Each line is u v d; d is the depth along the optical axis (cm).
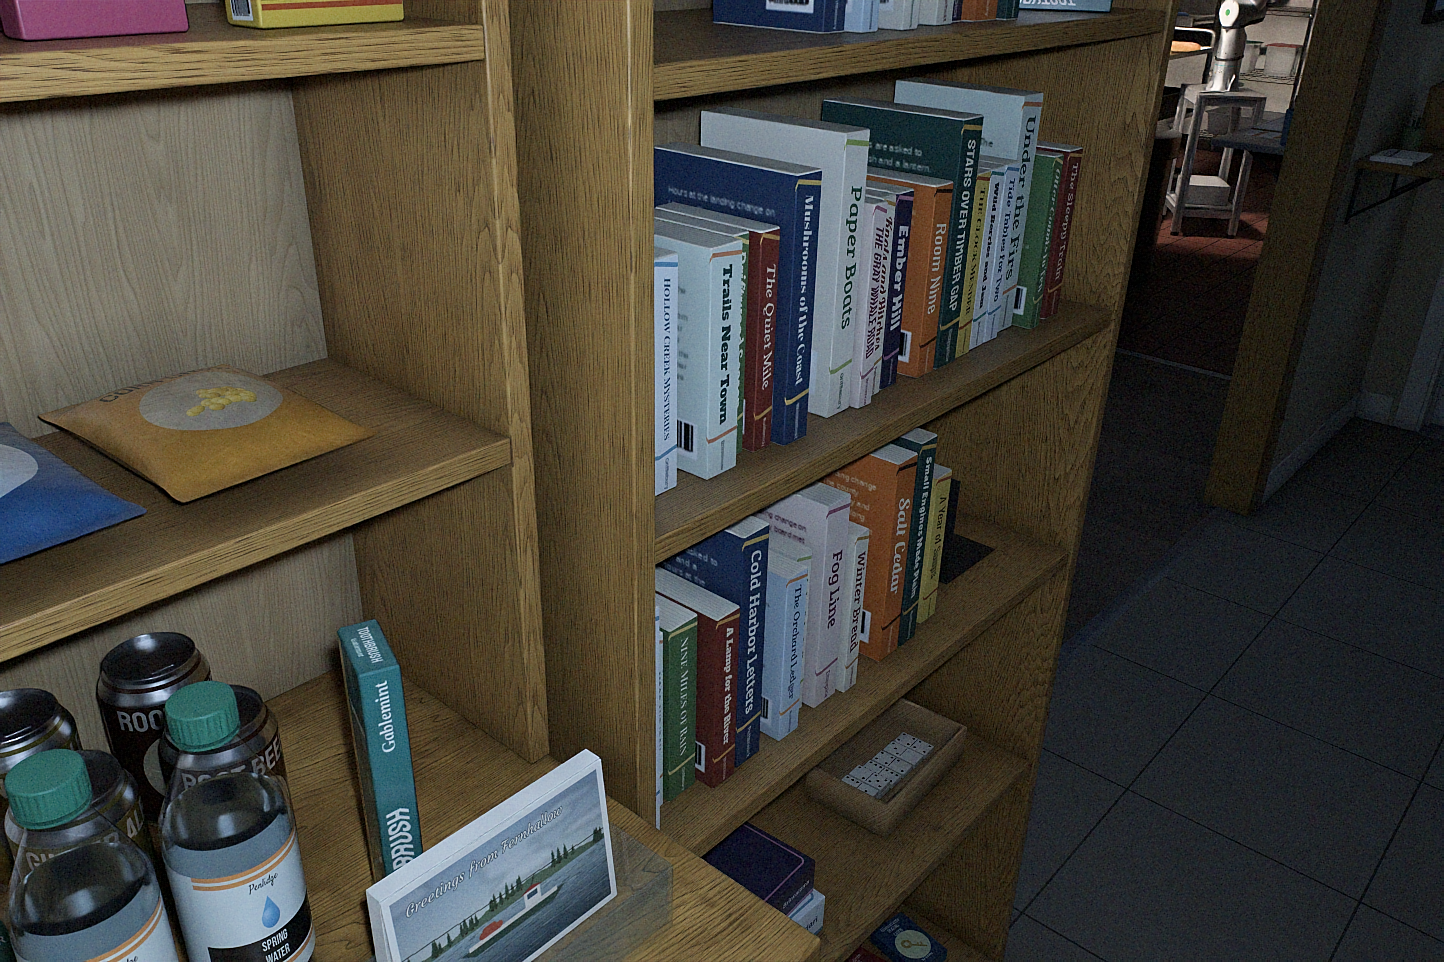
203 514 62.1
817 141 87.7
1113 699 241.2
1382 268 348.9
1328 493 331.1
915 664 116.5
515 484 73.5
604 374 71.4
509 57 63.1
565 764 67.7
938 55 84.4
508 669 81.3
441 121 66.4
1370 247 328.3
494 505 75.7
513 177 65.8
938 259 101.0
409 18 63.4
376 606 91.9
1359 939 185.4
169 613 81.0
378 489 65.5
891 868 134.8
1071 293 127.4
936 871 171.0
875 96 124.9
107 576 56.2
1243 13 563.0
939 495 116.9
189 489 59.9
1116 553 297.0
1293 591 281.9
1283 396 303.6
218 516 61.9
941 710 160.1
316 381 79.6
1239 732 232.3
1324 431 355.8
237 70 52.3
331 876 73.6
